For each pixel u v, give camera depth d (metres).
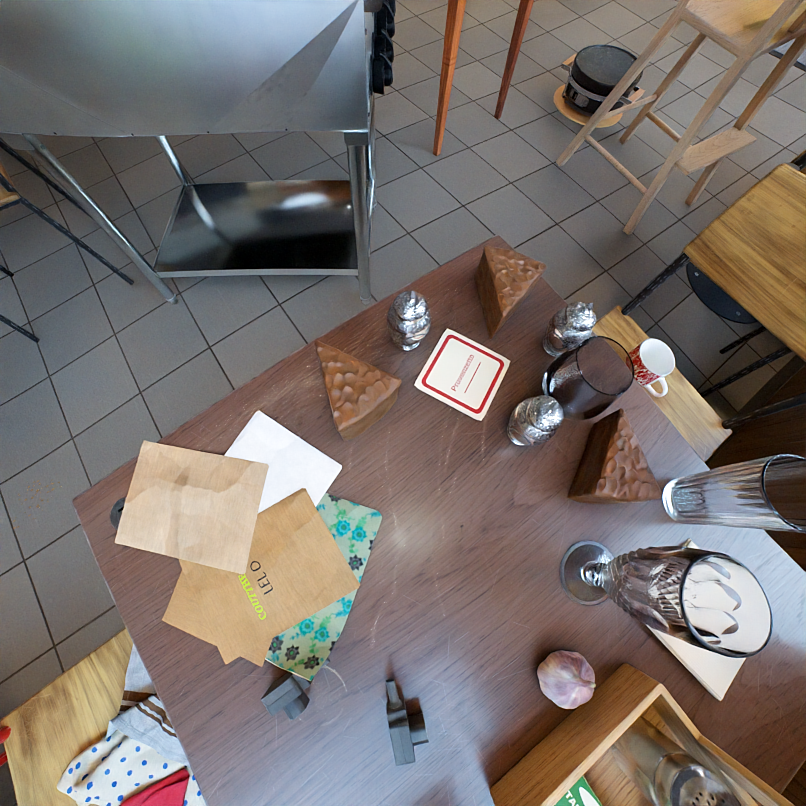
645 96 1.833
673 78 1.364
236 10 0.516
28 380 1.256
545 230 1.491
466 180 1.574
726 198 1.598
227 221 1.273
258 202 1.302
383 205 1.515
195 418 0.444
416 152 1.630
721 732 0.345
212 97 0.634
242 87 0.618
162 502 0.410
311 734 0.342
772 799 0.248
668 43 1.988
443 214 1.504
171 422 1.214
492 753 0.338
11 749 0.553
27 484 1.138
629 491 0.359
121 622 1.016
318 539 0.400
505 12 2.075
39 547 1.077
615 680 0.348
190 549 0.393
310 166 1.592
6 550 1.072
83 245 1.143
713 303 1.391
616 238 1.493
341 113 0.667
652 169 1.647
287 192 1.318
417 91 1.794
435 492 0.422
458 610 0.383
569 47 1.967
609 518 0.413
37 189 1.559
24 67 0.601
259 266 1.208
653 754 0.293
